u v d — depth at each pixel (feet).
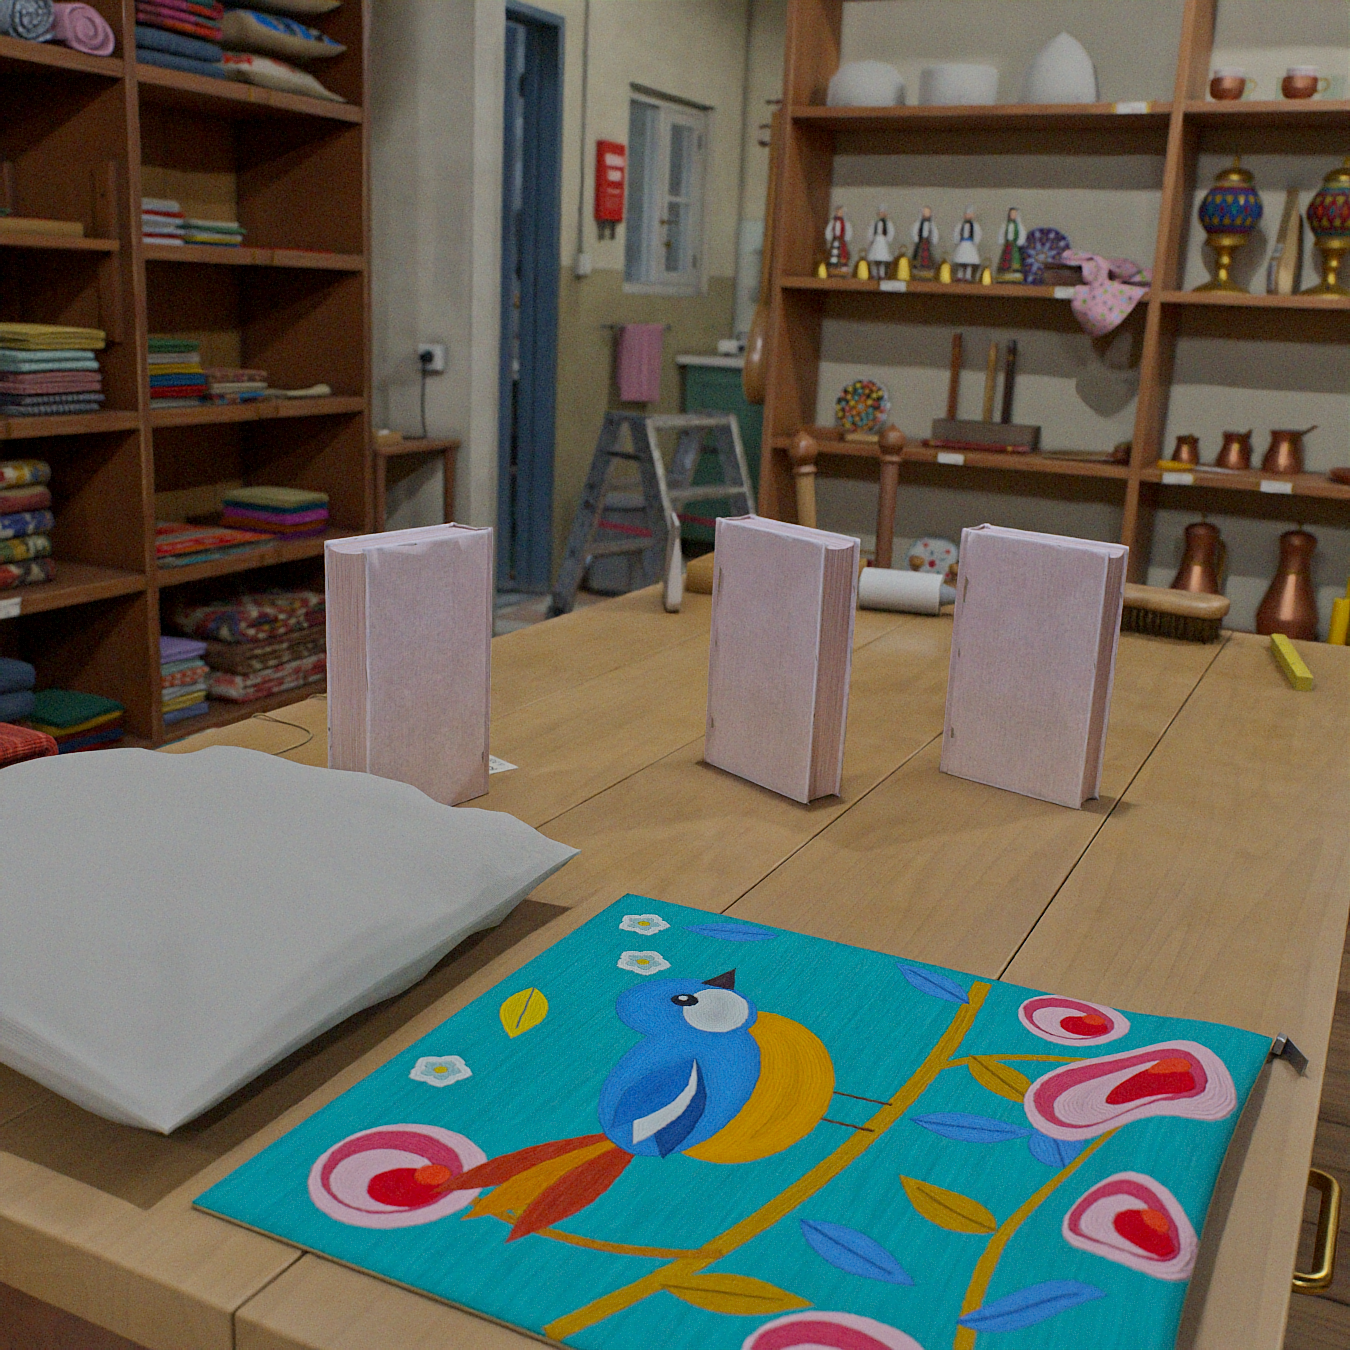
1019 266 11.400
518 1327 1.864
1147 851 3.621
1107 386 11.705
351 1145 2.228
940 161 11.934
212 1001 2.279
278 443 13.555
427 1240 2.014
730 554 3.969
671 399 21.494
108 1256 1.973
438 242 14.199
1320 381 11.023
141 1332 1.967
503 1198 2.122
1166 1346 1.769
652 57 19.547
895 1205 2.145
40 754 4.330
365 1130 2.268
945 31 11.718
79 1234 2.015
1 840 2.624
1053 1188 2.130
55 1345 2.321
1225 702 5.050
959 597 4.039
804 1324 1.885
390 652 3.446
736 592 3.968
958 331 12.140
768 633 3.886
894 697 4.930
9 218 9.899
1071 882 3.404
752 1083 2.462
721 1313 1.897
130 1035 2.233
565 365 18.728
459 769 3.719
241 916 2.445
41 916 2.405
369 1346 1.827
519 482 19.015
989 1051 2.601
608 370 19.732
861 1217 2.114
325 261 12.312
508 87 17.818
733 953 2.937
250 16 11.318
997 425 11.764
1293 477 10.717
